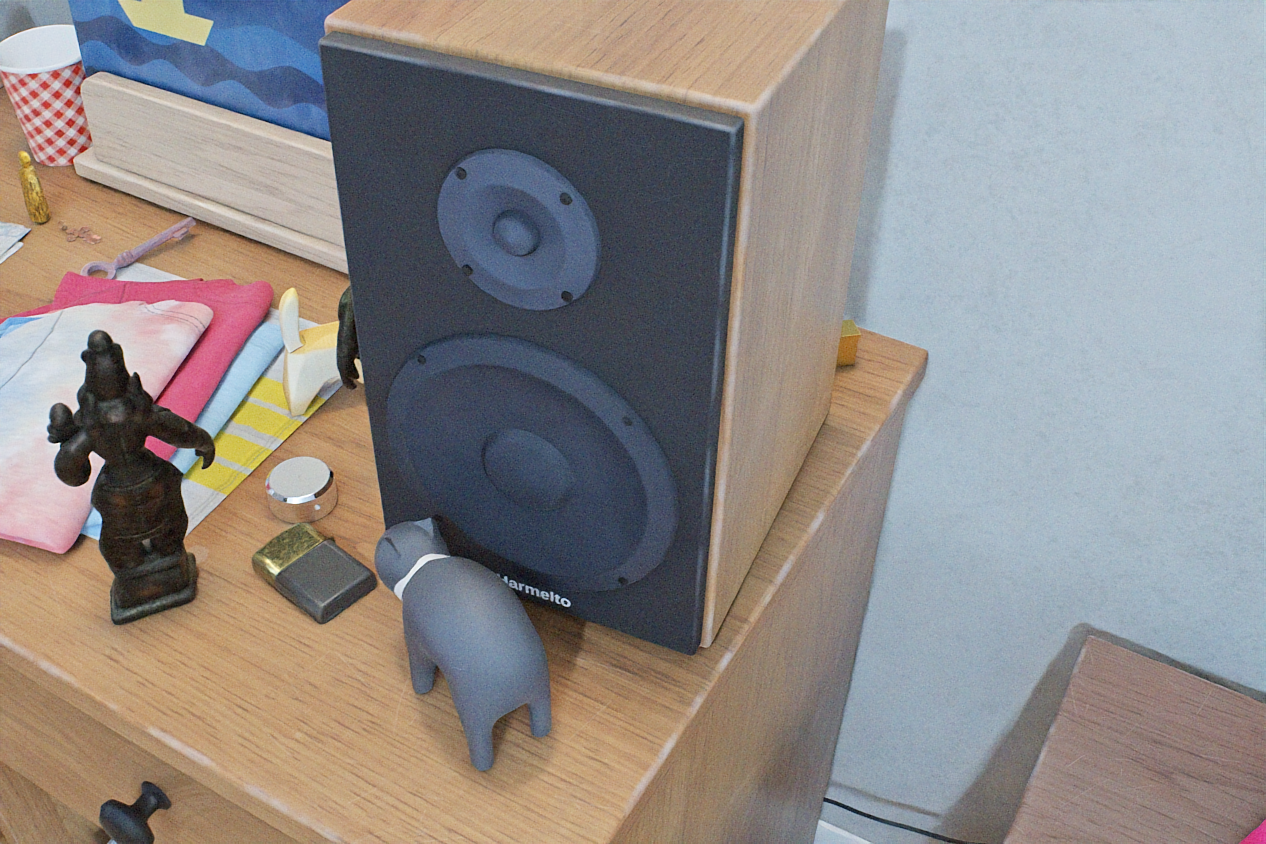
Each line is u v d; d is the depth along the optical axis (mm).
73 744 720
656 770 568
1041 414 871
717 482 542
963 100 770
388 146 489
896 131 804
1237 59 676
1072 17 708
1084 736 800
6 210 893
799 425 665
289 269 844
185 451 693
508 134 464
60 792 791
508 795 554
